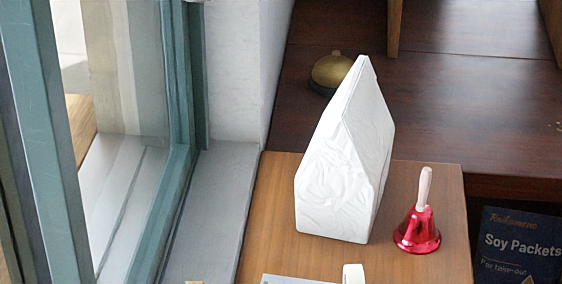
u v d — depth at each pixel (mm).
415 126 1387
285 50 1587
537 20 1686
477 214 1875
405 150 1334
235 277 1070
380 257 1097
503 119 1404
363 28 1654
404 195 1198
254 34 1173
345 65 1452
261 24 1189
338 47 1597
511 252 1547
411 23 1672
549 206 1804
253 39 1178
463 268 1080
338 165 1054
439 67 1537
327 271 1077
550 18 1627
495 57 1568
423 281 1062
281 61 1553
